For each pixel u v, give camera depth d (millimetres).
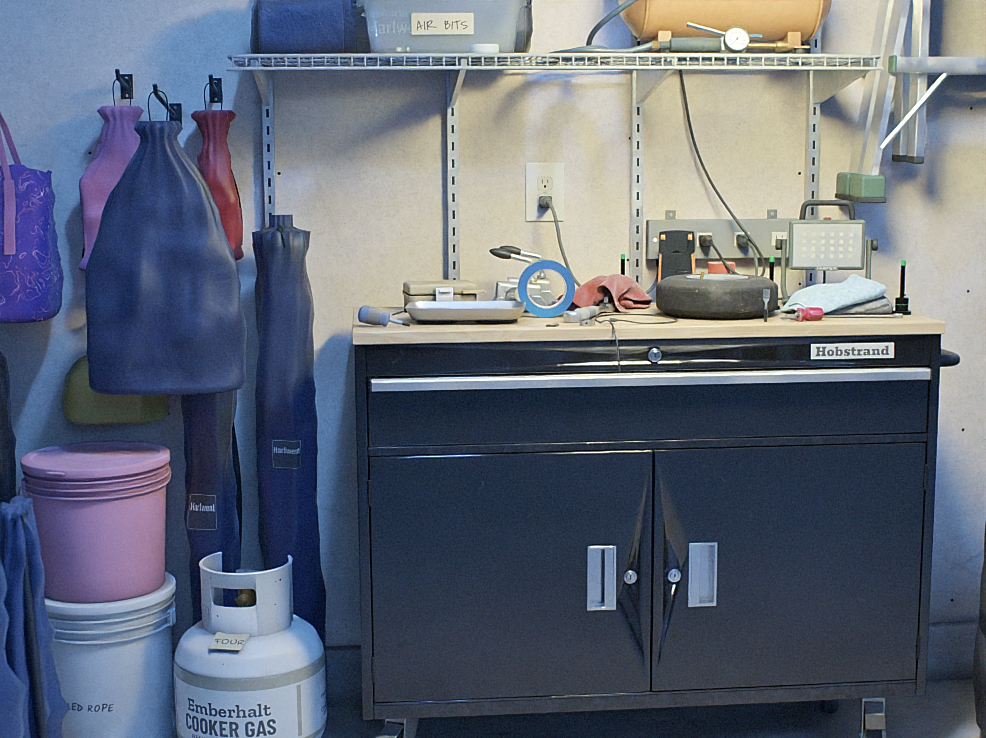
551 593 2840
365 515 2784
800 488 2854
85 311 3195
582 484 2813
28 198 2994
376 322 2788
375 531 2790
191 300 2906
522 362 2767
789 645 2901
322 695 2957
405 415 2761
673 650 2881
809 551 2875
